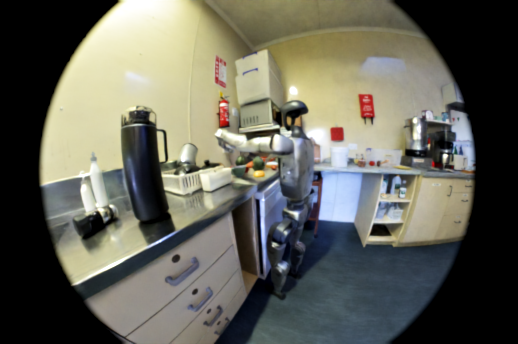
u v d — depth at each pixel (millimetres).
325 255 999
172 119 713
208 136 1038
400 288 368
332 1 542
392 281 461
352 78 1117
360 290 530
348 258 881
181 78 706
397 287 391
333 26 924
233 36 1134
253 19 978
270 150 466
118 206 337
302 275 826
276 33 1242
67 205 174
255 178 771
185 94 770
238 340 346
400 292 340
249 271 778
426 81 553
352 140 1308
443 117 493
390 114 986
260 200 688
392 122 994
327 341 272
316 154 1324
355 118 1233
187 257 278
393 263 608
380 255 763
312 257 1011
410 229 646
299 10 785
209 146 1058
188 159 691
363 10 496
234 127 1376
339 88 1236
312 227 1512
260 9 815
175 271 235
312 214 1335
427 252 468
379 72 908
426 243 548
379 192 844
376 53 833
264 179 737
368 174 1120
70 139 190
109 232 182
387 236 870
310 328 383
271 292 687
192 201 440
